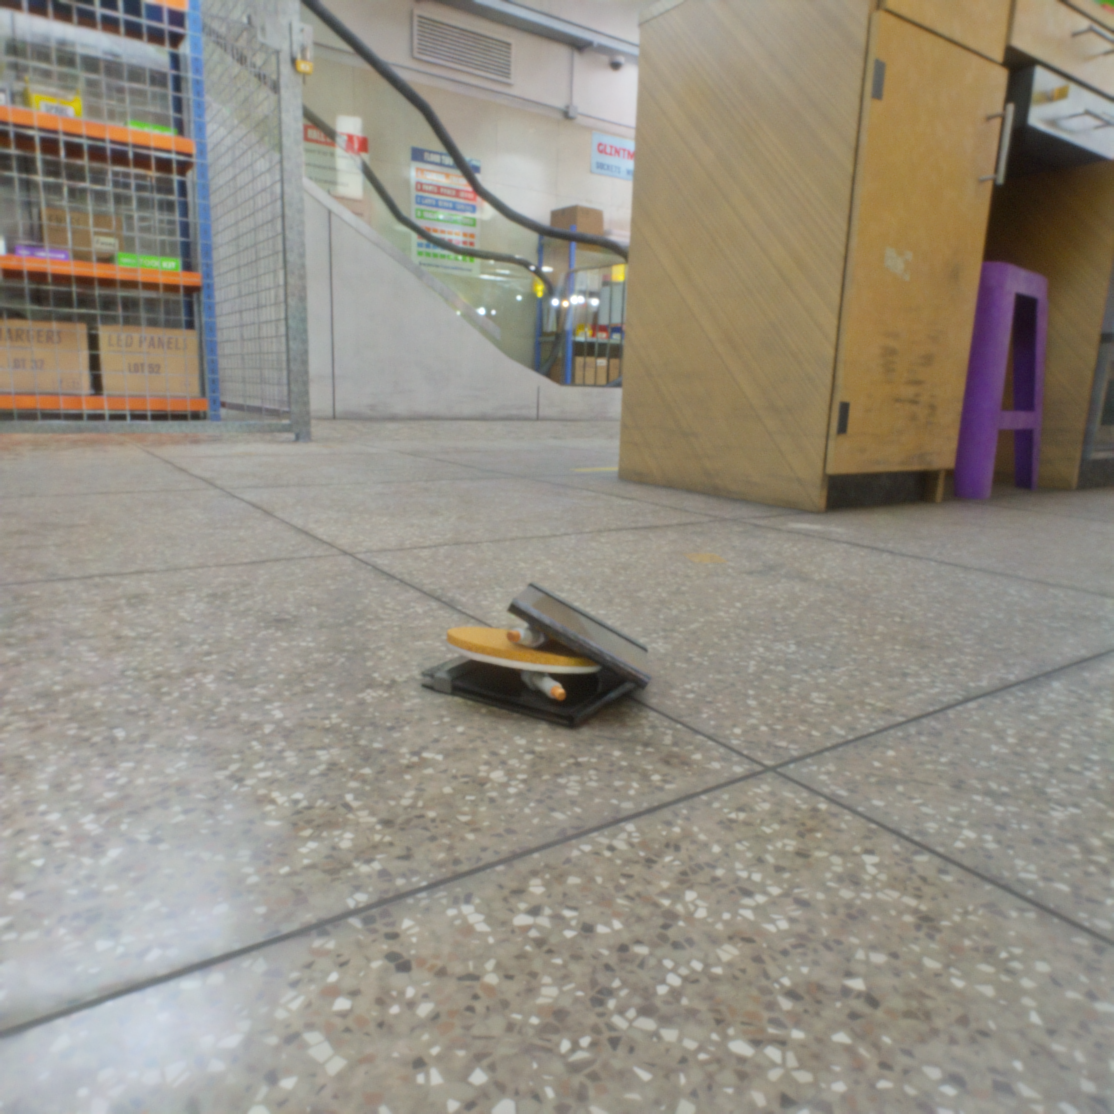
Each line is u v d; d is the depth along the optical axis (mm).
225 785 384
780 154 1332
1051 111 1469
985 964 279
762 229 1376
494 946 280
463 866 326
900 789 402
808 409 1332
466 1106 218
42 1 2838
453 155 4098
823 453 1316
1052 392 1842
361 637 611
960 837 360
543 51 6696
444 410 4180
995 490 1768
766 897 312
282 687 507
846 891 318
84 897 299
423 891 309
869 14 1185
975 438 1591
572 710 461
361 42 3741
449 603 713
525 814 367
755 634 652
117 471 1576
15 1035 236
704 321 1505
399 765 409
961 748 452
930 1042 245
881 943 288
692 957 278
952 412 1469
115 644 576
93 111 3116
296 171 2306
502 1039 240
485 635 518
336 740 435
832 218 1263
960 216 1371
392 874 319
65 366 2846
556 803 377
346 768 404
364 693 502
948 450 1485
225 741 430
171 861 322
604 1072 230
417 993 257
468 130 6462
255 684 511
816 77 1264
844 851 346
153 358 2989
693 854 340
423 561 877
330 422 3608
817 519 1268
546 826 357
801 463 1354
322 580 779
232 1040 237
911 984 269
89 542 916
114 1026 240
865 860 340
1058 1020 255
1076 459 1814
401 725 457
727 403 1477
